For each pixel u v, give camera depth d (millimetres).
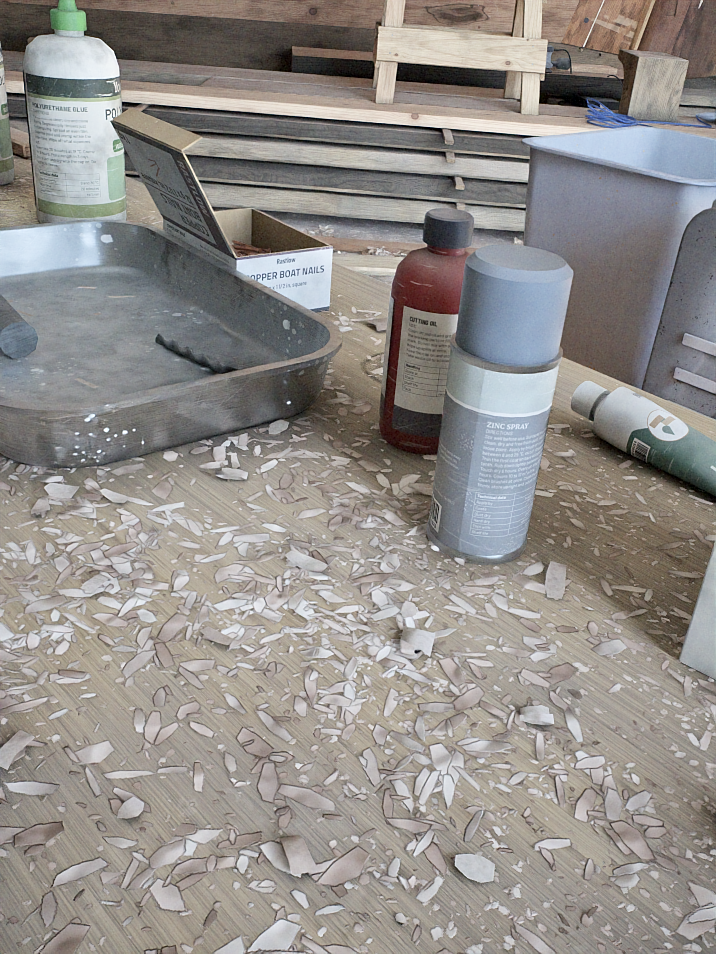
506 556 475
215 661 394
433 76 5798
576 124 4630
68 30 864
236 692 381
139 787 334
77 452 515
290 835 321
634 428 572
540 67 4738
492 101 5149
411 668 400
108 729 358
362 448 574
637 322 1254
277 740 359
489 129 4570
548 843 325
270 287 743
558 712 384
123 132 732
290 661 399
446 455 460
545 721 374
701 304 1071
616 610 448
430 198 4497
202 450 555
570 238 1284
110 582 437
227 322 722
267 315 680
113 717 364
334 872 309
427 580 458
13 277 780
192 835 317
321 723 369
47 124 879
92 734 355
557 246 1304
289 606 431
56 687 376
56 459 516
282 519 497
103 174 912
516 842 326
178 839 316
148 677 385
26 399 590
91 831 317
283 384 577
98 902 294
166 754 348
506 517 462
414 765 353
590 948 293
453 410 447
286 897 301
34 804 325
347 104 4653
